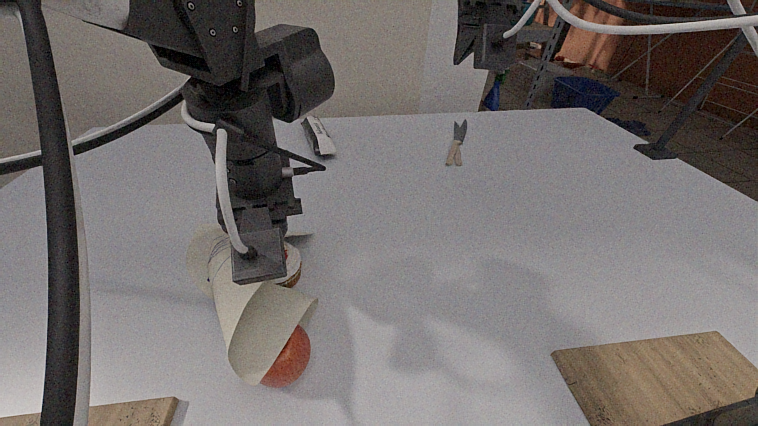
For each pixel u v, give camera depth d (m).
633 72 3.552
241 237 0.235
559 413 0.277
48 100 0.086
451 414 0.277
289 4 0.717
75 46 0.724
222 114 0.187
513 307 0.364
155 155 0.656
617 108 2.931
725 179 1.940
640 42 3.445
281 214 0.272
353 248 0.440
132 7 0.127
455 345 0.327
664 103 3.047
